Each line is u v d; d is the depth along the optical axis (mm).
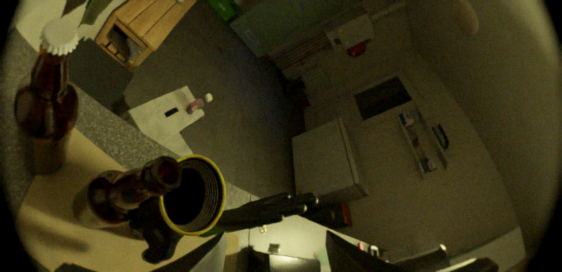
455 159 2308
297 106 4260
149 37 1007
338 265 87
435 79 3077
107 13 794
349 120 3671
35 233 136
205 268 77
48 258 136
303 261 535
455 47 2037
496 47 1248
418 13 2634
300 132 3833
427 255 335
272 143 2771
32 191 157
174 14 1261
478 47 1545
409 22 3203
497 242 1053
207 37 2389
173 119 939
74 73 612
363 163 3073
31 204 148
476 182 1995
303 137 3142
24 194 144
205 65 2158
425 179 2426
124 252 244
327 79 4138
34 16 217
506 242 994
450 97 2769
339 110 3923
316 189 2549
